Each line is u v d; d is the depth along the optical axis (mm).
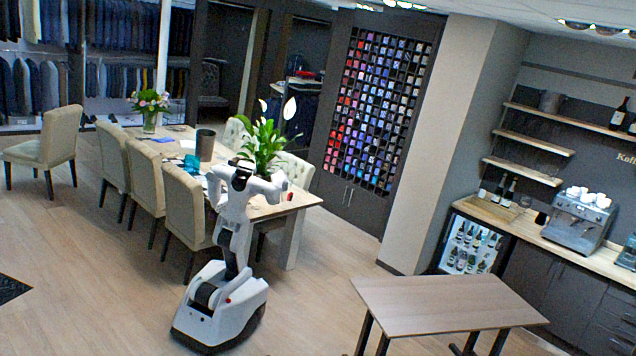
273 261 4391
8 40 6070
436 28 4392
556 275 3820
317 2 9127
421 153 4199
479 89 3840
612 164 3918
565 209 3763
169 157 4372
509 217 4241
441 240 4522
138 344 3052
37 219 4259
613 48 3807
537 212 4393
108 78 6910
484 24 3640
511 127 4455
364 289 2908
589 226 3795
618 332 3564
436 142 4078
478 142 4322
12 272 3483
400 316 2709
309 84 7061
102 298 3410
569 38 4018
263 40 7717
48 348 2871
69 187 4999
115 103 7498
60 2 5924
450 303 2954
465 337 3855
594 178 4027
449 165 4025
